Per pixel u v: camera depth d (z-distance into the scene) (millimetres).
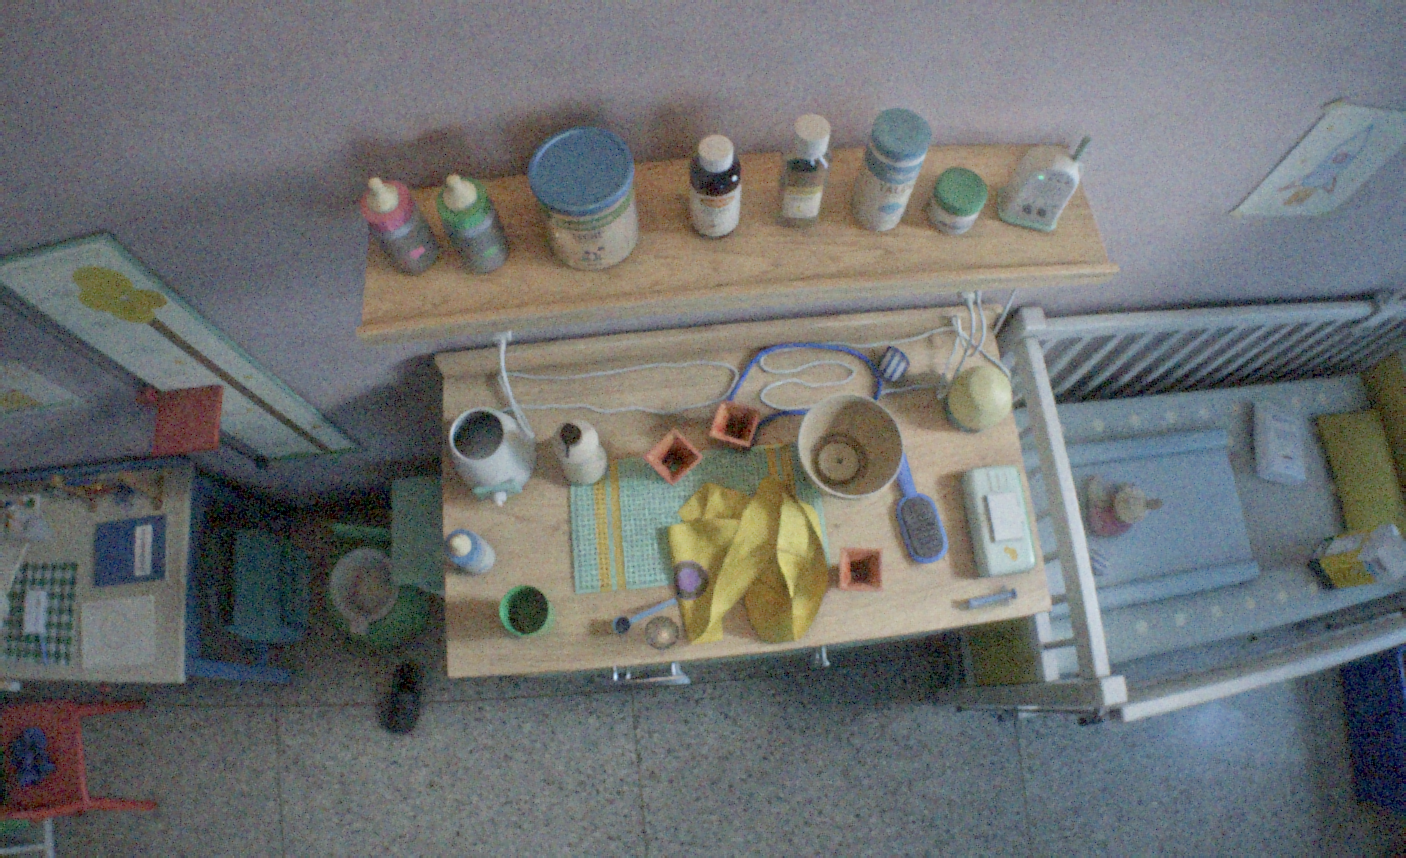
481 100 751
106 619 1489
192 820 1858
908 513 1234
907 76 776
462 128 787
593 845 1873
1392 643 1146
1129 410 1674
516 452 1195
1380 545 1332
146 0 544
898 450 1190
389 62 681
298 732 1951
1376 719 1785
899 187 769
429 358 1303
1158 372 1637
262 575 1720
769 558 1197
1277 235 1136
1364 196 1017
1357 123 838
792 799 1912
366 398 1432
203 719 1953
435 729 1964
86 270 884
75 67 587
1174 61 752
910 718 1975
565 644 1186
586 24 674
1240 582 1517
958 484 1266
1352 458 1580
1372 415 1629
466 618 1198
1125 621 1523
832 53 739
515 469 1209
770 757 1947
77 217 793
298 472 1805
